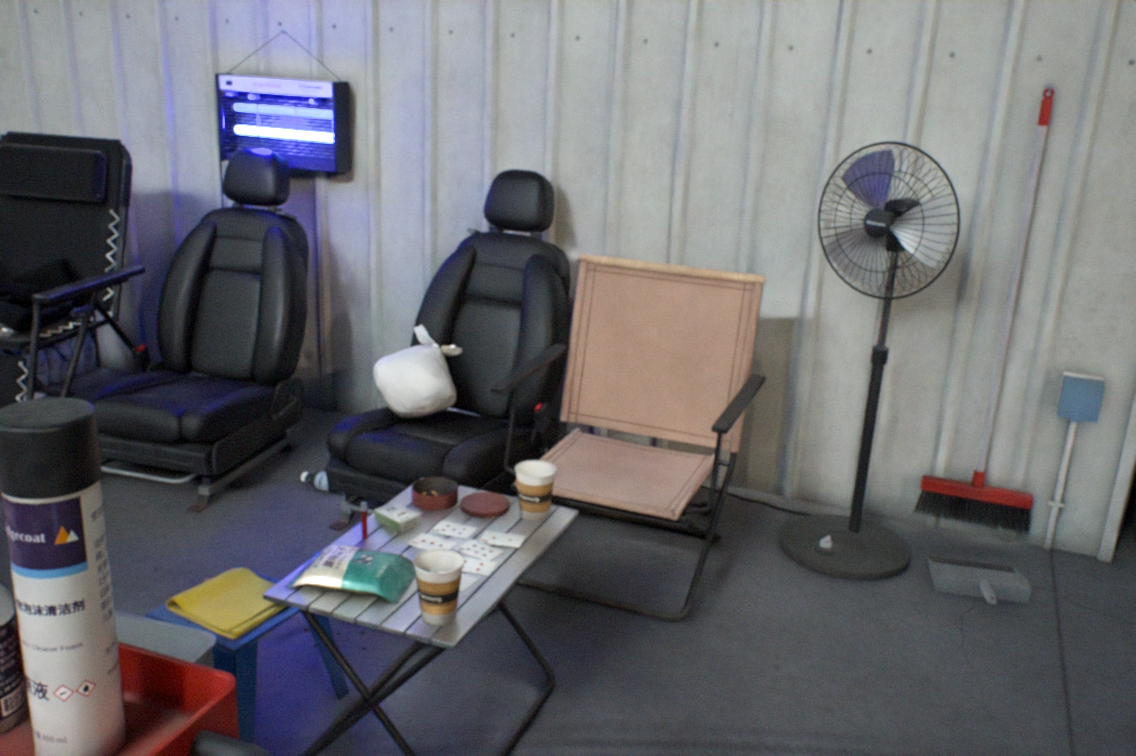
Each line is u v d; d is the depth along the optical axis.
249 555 2.932
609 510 3.316
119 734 0.844
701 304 3.006
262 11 3.681
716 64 3.173
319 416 4.001
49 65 4.111
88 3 3.961
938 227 2.686
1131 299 2.935
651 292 3.058
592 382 3.131
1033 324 3.046
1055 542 3.195
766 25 3.072
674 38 3.198
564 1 3.291
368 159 3.688
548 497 2.254
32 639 0.786
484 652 2.524
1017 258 2.962
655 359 3.079
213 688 0.875
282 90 3.639
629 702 2.359
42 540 0.758
